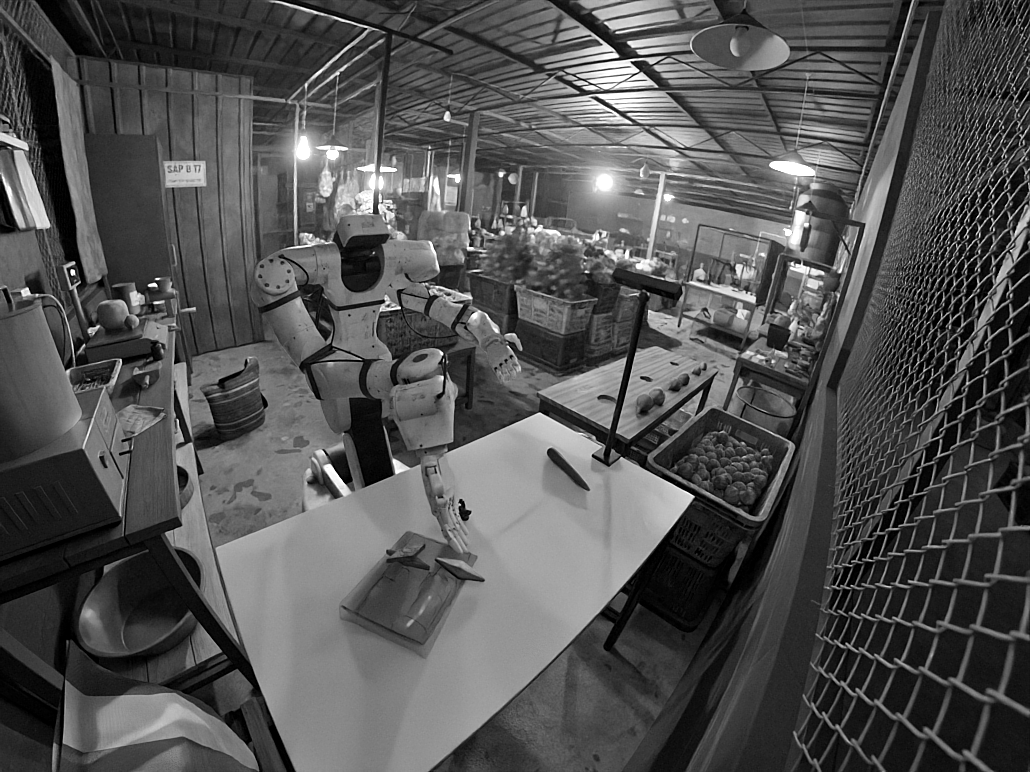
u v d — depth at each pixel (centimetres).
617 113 475.6
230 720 67.9
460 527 64.1
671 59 280.6
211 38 239.4
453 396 65.8
